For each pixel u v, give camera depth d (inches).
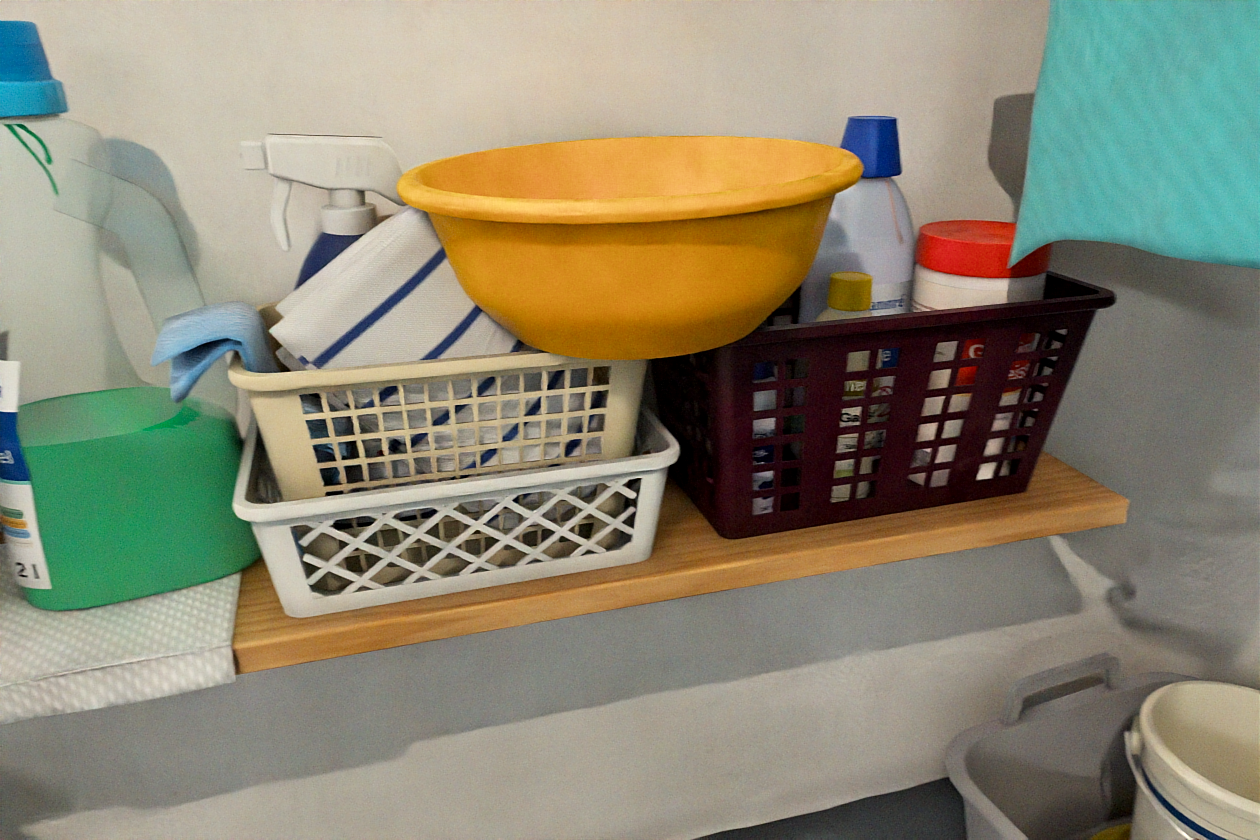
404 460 24.10
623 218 17.39
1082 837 39.28
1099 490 29.01
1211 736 33.42
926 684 40.40
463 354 21.74
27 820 30.59
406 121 26.04
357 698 32.38
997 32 30.16
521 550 23.67
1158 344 37.13
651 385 31.14
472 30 25.67
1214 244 17.78
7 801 30.15
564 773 36.30
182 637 21.83
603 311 19.21
